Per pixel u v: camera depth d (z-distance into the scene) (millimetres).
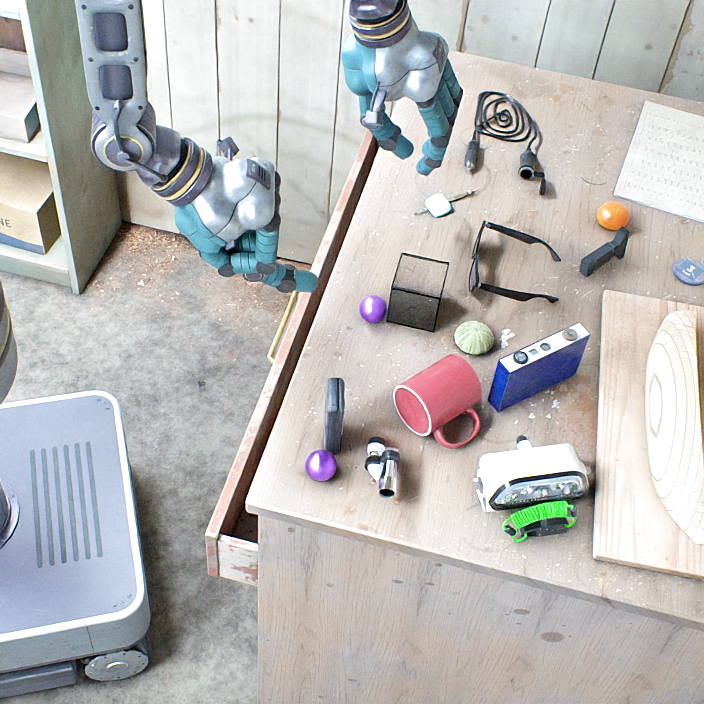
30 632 1878
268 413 1759
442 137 1555
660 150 1939
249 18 2362
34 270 2779
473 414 1497
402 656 1654
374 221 1773
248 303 2801
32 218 2641
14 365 1670
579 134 1962
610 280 1721
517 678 1611
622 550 1379
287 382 1875
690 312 1621
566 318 1660
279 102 2514
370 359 1579
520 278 1710
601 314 1670
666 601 1353
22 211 2634
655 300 1676
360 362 1574
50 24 2249
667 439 1454
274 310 2791
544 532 1396
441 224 1779
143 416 2543
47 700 2087
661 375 1527
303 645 1716
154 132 1303
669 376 1516
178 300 2791
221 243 1396
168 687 2121
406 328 1623
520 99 2019
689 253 1775
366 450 1472
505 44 2249
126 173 2815
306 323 1927
